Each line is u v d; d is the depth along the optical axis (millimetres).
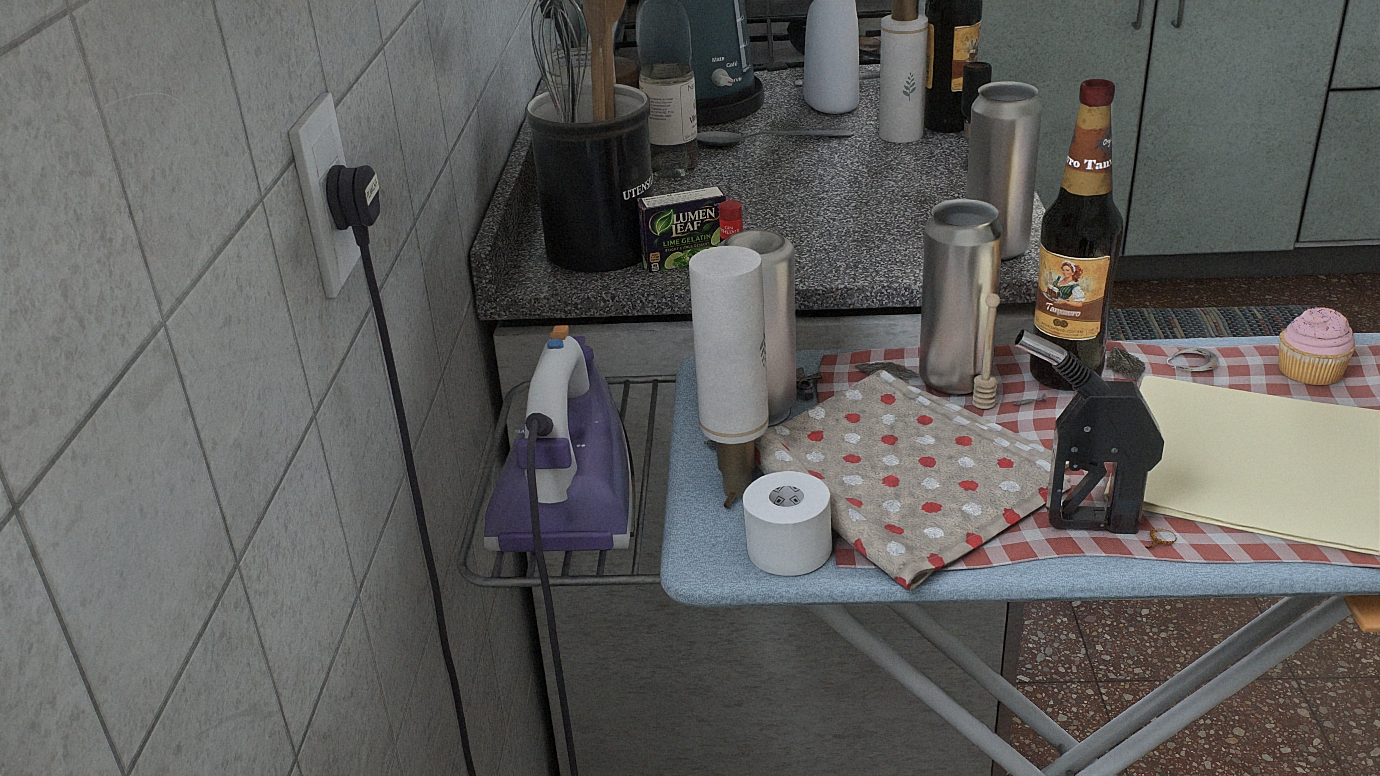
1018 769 1215
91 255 557
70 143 543
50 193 527
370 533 938
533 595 1491
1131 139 2913
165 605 616
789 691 1557
